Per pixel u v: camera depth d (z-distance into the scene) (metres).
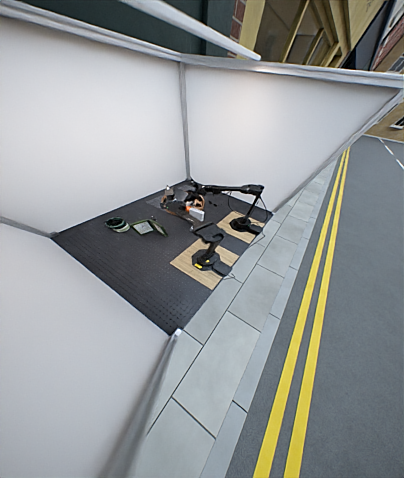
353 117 0.554
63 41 0.432
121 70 0.566
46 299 0.338
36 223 0.712
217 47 0.859
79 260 0.725
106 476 0.138
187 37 0.735
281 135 0.728
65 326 0.298
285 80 0.569
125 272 0.709
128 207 1.051
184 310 0.628
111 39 0.483
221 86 0.694
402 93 0.451
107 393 0.226
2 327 0.224
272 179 0.961
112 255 0.765
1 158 0.495
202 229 0.428
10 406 0.155
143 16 0.576
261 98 0.652
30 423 0.152
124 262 0.745
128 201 1.067
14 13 0.347
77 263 0.688
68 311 0.345
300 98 0.588
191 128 0.970
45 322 0.278
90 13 0.485
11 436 0.138
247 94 0.667
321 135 0.647
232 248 0.893
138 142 0.816
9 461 0.126
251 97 0.668
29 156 0.541
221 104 0.757
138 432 0.186
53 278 0.440
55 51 0.433
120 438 0.182
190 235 0.929
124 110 0.663
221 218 1.091
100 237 0.838
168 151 1.025
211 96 0.751
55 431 0.158
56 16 0.387
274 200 1.100
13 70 0.405
